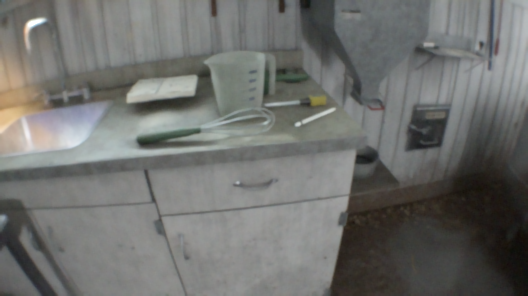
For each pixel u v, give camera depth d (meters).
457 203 1.789
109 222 0.809
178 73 1.231
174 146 0.726
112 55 1.161
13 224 0.767
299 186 0.833
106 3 1.046
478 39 1.337
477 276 1.251
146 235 0.849
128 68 1.182
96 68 1.174
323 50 1.286
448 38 1.312
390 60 1.050
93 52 1.137
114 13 1.075
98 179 0.735
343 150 0.796
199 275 0.968
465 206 1.752
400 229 1.646
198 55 1.228
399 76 1.398
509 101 1.583
